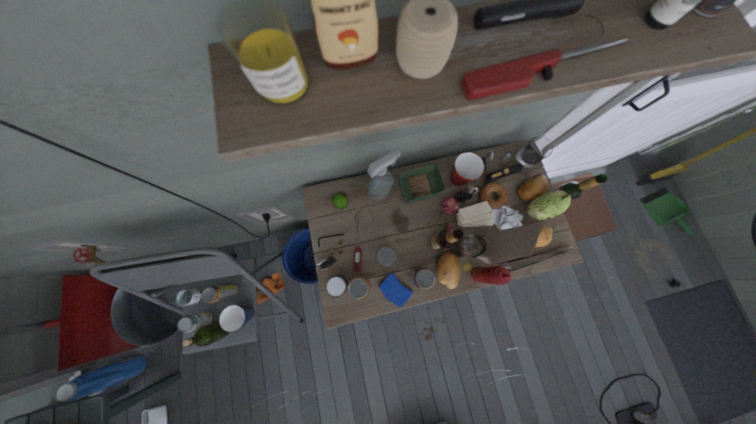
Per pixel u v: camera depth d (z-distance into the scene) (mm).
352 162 823
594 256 1631
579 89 362
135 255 1268
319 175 871
